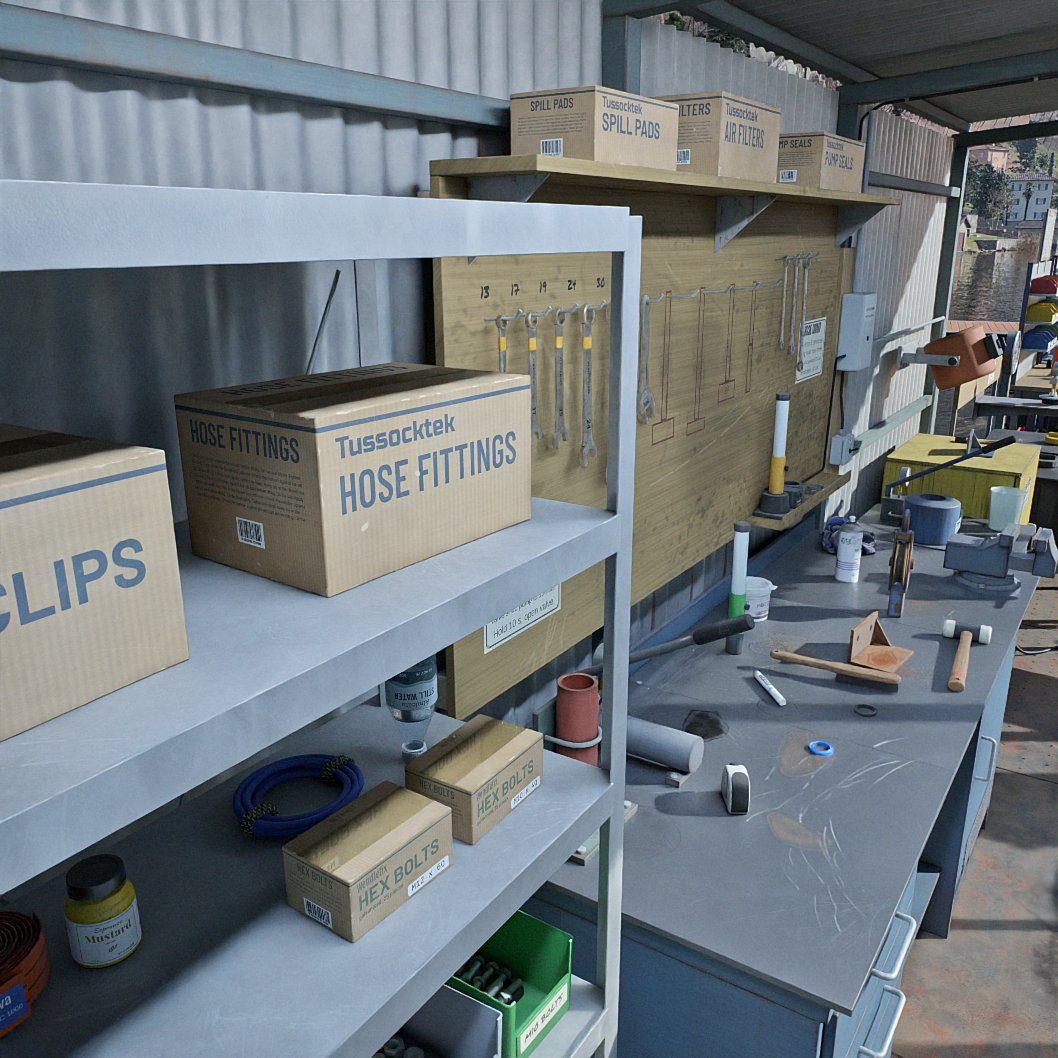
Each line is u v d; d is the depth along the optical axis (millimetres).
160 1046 783
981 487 3640
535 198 1481
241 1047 782
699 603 2386
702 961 1327
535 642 1707
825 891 1416
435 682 1172
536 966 1272
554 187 1520
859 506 3940
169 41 970
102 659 641
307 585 835
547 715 1512
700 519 2263
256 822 1043
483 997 1131
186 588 847
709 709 1959
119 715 623
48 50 872
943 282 4458
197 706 635
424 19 1350
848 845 1522
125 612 651
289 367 1247
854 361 3012
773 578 2703
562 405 1582
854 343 2997
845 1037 1337
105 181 997
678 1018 1379
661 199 1831
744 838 1541
